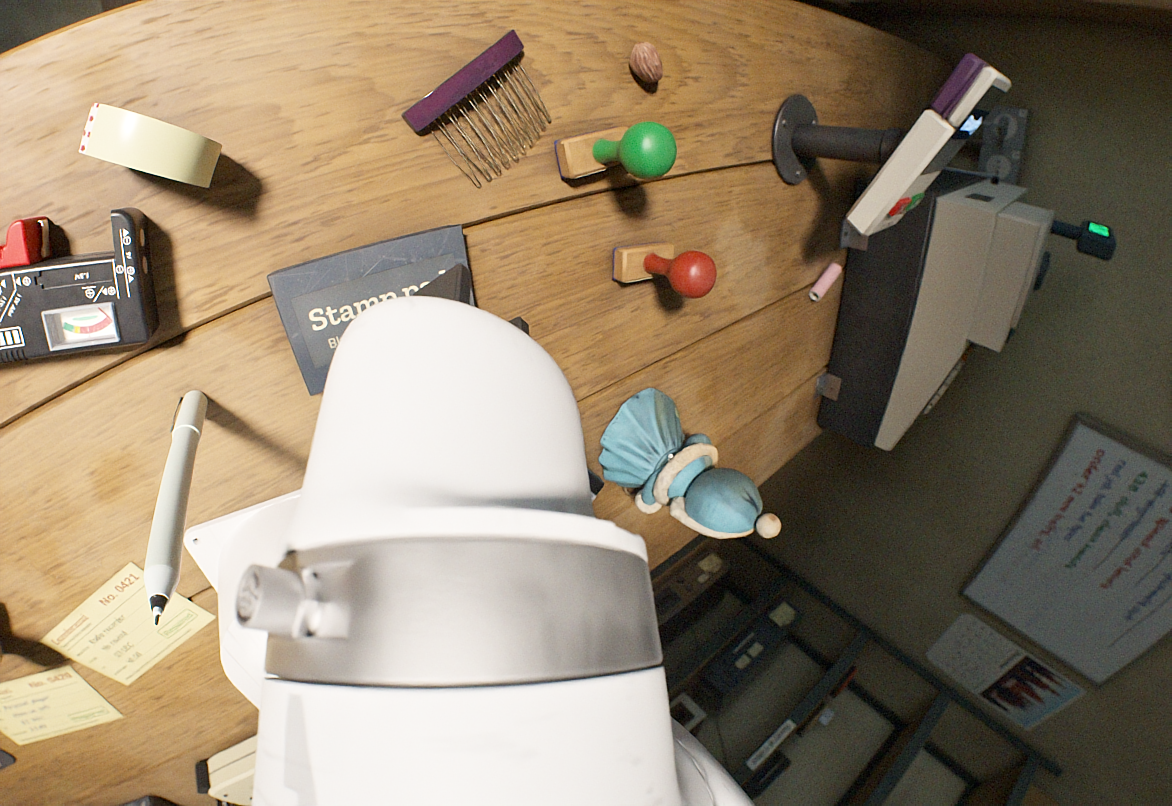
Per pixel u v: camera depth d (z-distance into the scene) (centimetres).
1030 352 65.2
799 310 51.2
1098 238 36.7
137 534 20.2
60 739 19.6
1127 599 55.2
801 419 65.6
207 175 14.1
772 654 144.6
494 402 8.4
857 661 139.9
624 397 39.2
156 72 12.9
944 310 45.1
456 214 24.3
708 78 29.4
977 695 96.2
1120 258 45.2
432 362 8.2
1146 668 51.8
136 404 18.2
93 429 17.1
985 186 48.4
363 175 20.5
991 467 79.9
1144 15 23.6
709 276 28.0
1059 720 72.9
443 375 8.1
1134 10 23.6
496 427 8.2
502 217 26.5
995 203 38.9
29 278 11.7
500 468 7.7
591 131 26.5
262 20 14.4
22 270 11.4
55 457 16.1
